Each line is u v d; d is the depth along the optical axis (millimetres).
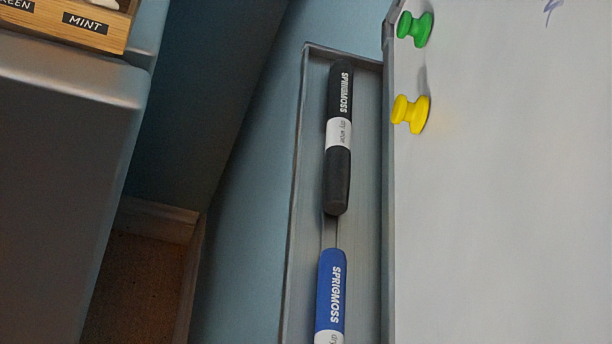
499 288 474
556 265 424
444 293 542
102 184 1000
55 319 1171
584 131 429
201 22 1527
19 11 920
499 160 513
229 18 1519
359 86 761
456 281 529
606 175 401
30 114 935
